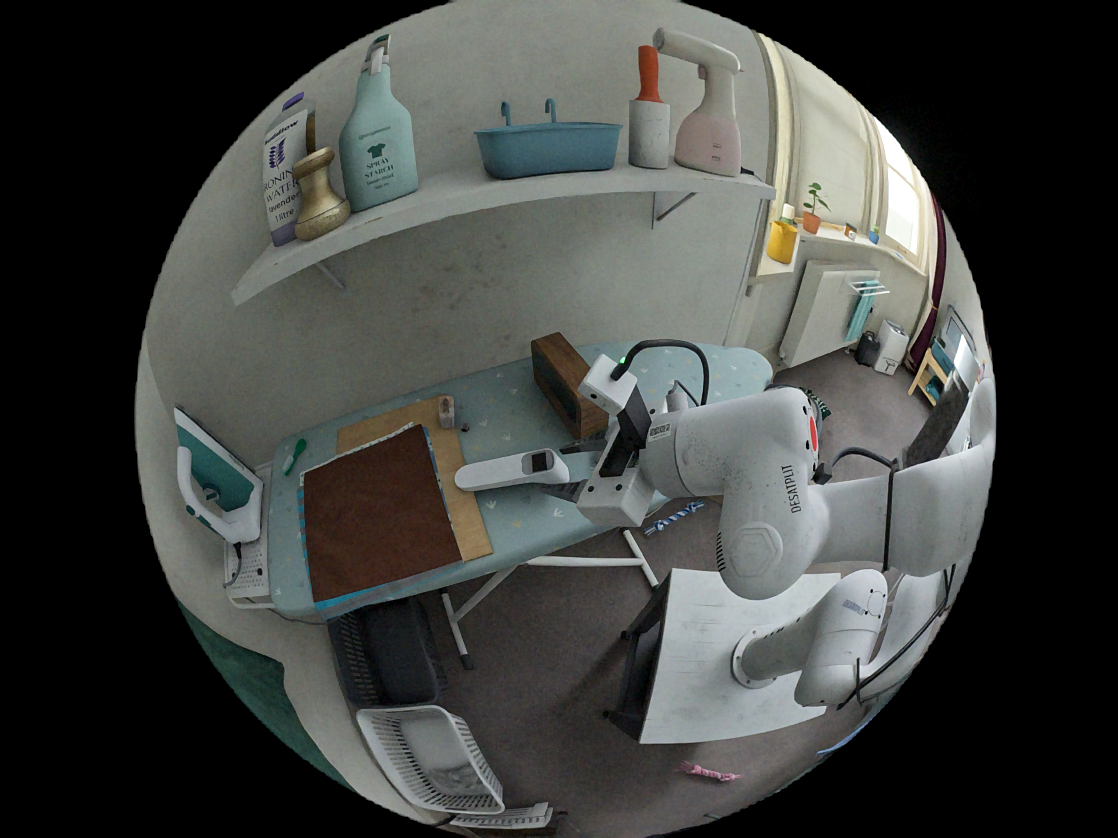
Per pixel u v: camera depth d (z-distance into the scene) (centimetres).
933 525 11.4
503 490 49.6
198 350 36.7
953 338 132.8
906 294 163.0
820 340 170.5
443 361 65.2
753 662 41.9
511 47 28.6
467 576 42.6
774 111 44.7
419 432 55.0
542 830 40.0
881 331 184.4
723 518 23.9
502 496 49.0
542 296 63.9
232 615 40.6
